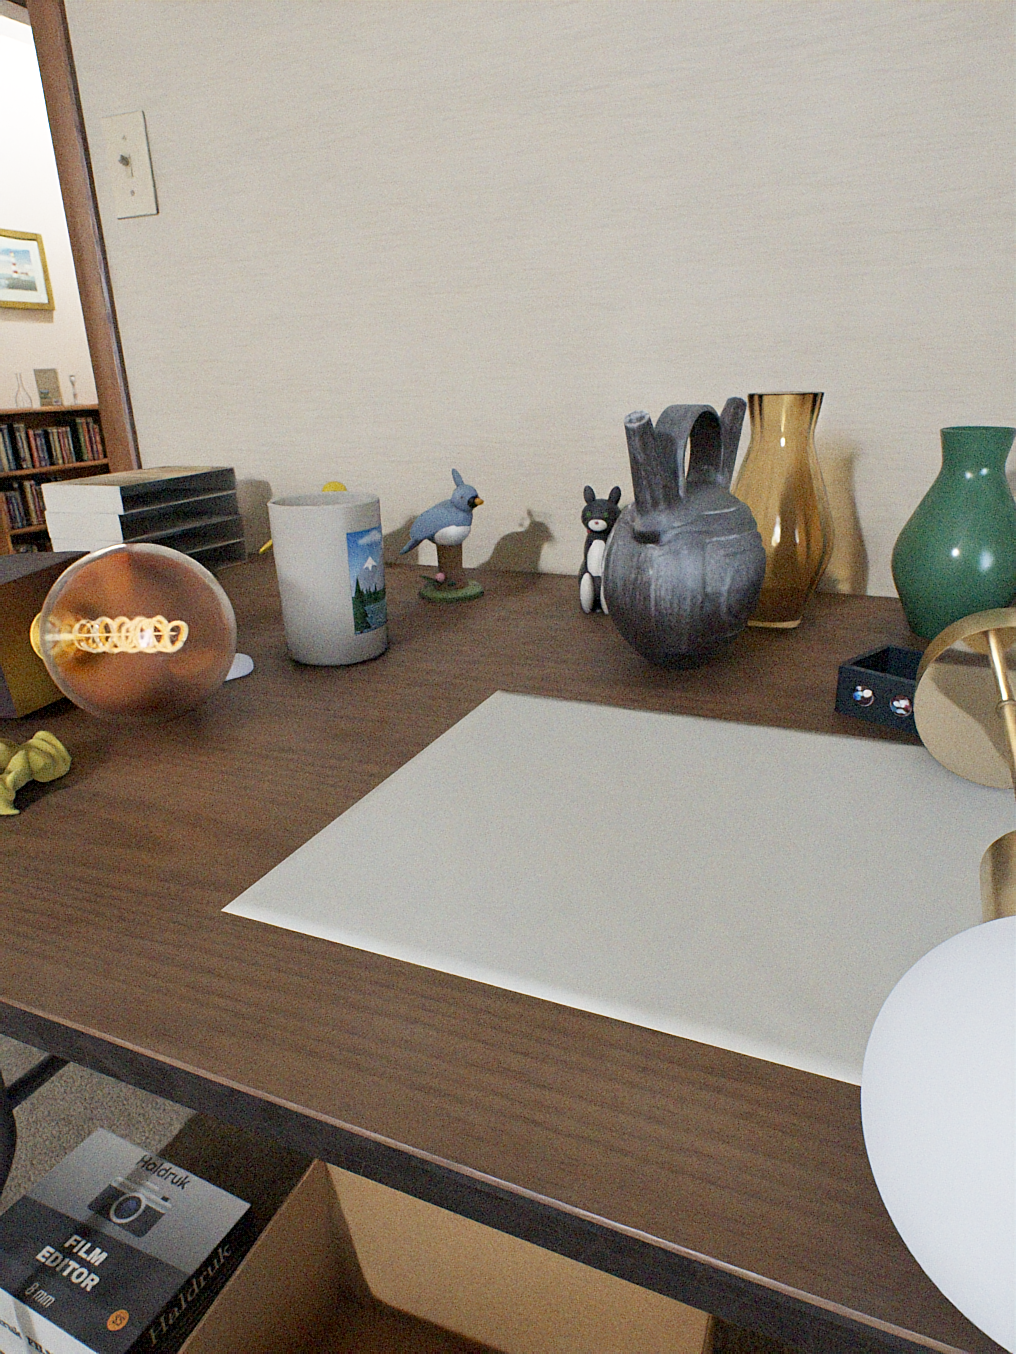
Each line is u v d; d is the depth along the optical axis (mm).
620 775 506
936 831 437
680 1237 238
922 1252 195
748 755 527
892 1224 239
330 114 967
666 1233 239
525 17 857
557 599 897
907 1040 202
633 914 378
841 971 339
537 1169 259
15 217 4025
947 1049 191
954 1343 210
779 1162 259
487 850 431
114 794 502
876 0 743
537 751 541
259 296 1077
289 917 383
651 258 881
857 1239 236
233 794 498
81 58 1071
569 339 940
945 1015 196
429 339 1005
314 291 1044
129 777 523
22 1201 950
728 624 639
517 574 1011
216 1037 315
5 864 432
